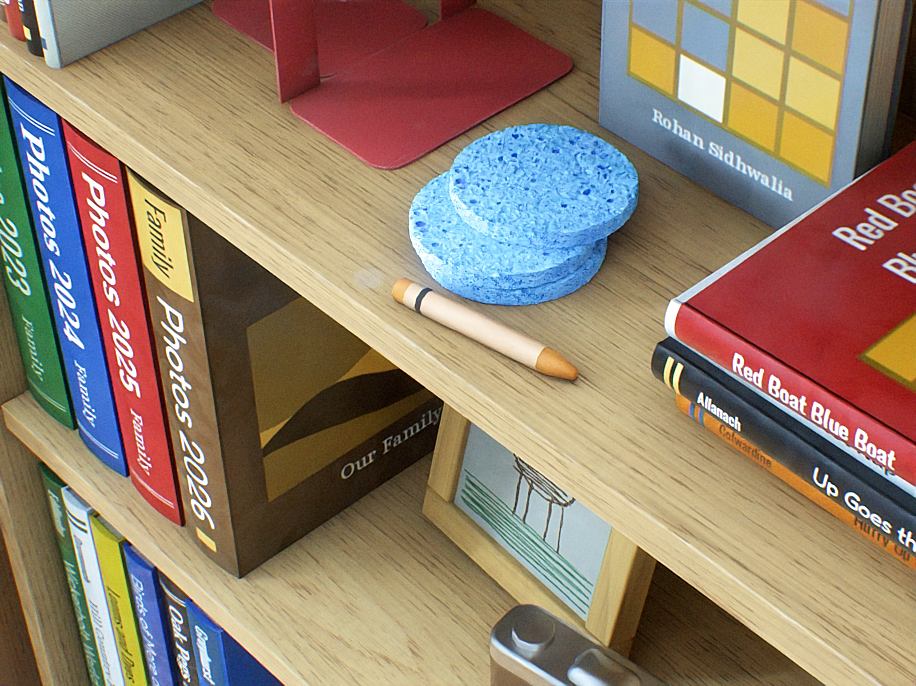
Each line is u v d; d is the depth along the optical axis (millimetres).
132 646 1301
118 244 1016
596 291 811
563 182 827
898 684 657
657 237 836
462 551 1132
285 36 892
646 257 827
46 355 1180
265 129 901
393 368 1121
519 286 798
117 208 996
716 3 798
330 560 1129
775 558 700
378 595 1109
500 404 762
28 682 1470
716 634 1082
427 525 1148
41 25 927
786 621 681
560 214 809
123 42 958
